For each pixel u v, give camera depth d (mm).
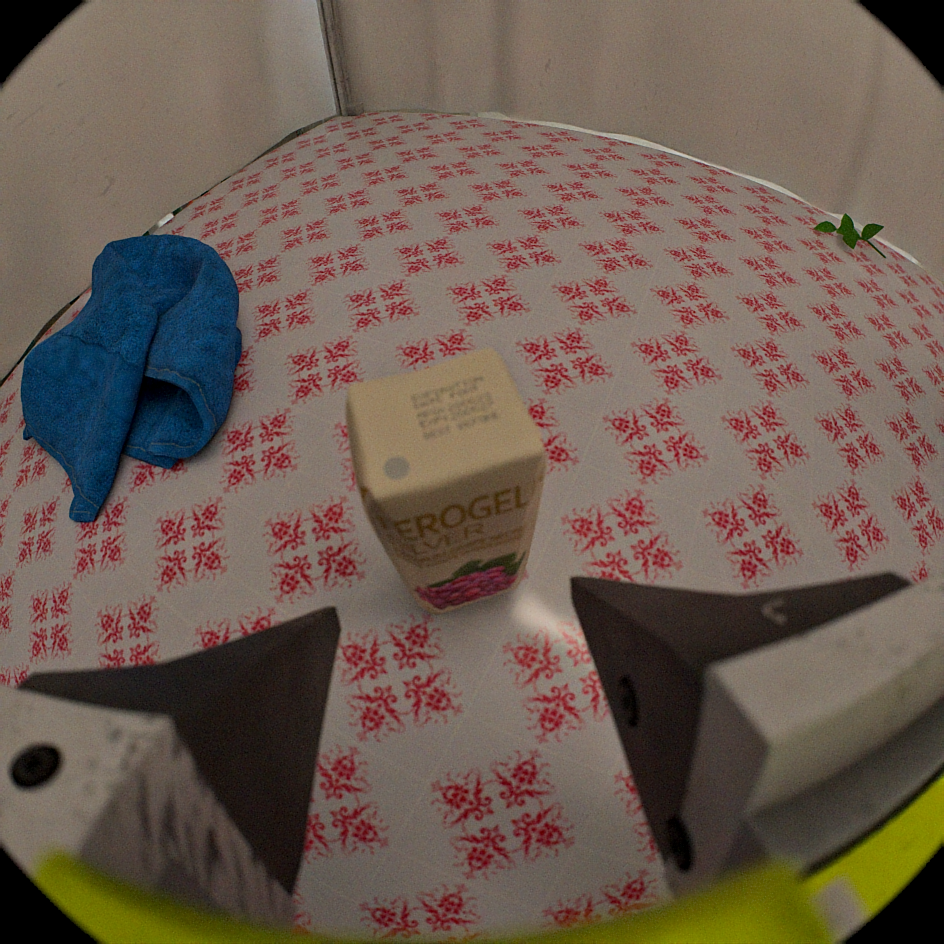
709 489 201
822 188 357
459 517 102
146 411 238
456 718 156
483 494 98
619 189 362
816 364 243
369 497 92
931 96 153
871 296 289
